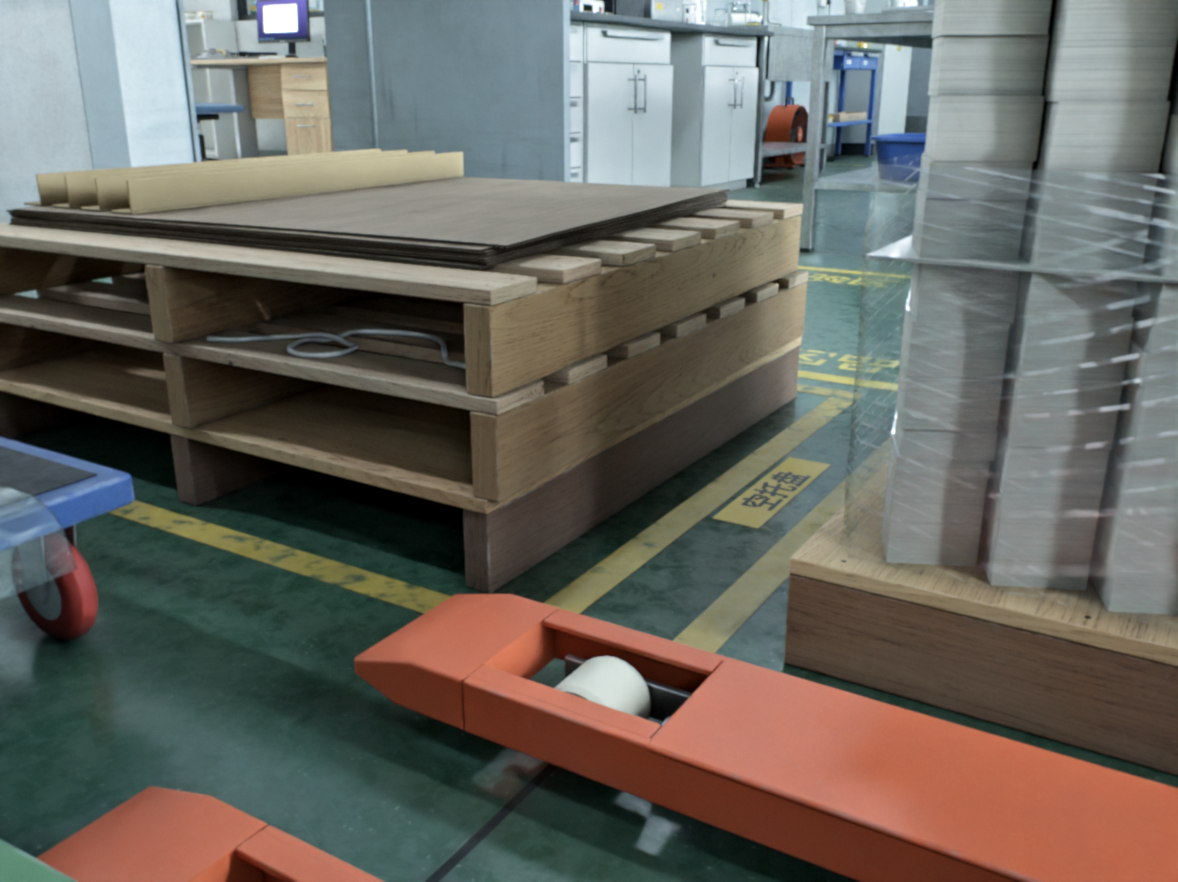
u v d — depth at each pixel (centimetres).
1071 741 96.8
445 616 105.3
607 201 172.2
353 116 431.7
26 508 102.4
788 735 84.2
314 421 150.7
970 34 89.8
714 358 166.9
